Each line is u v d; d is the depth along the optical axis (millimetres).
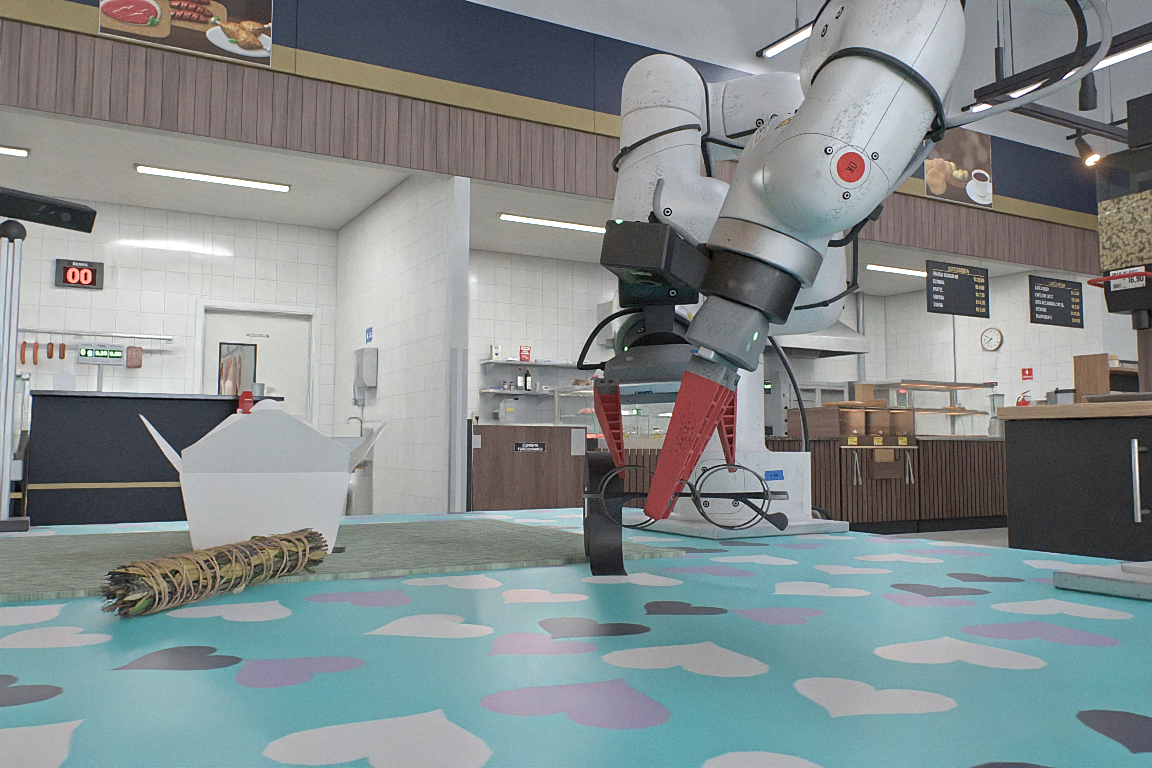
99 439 5752
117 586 490
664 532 988
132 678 363
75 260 8209
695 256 637
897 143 554
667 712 319
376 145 6384
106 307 8348
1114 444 1975
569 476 7026
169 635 445
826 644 430
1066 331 11013
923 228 9059
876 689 350
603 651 414
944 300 9235
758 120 916
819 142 549
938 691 348
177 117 5781
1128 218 2336
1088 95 4544
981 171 9478
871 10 555
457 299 6621
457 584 614
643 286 756
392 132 6447
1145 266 2290
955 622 486
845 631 461
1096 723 308
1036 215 9891
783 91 907
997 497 9357
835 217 560
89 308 8281
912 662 395
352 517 1188
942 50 553
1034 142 10048
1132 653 413
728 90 935
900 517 8661
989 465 9330
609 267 641
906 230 8936
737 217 609
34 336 8058
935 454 8952
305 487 726
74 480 5671
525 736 292
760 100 914
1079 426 2044
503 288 10469
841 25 571
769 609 523
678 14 7772
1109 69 9921
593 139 7255
